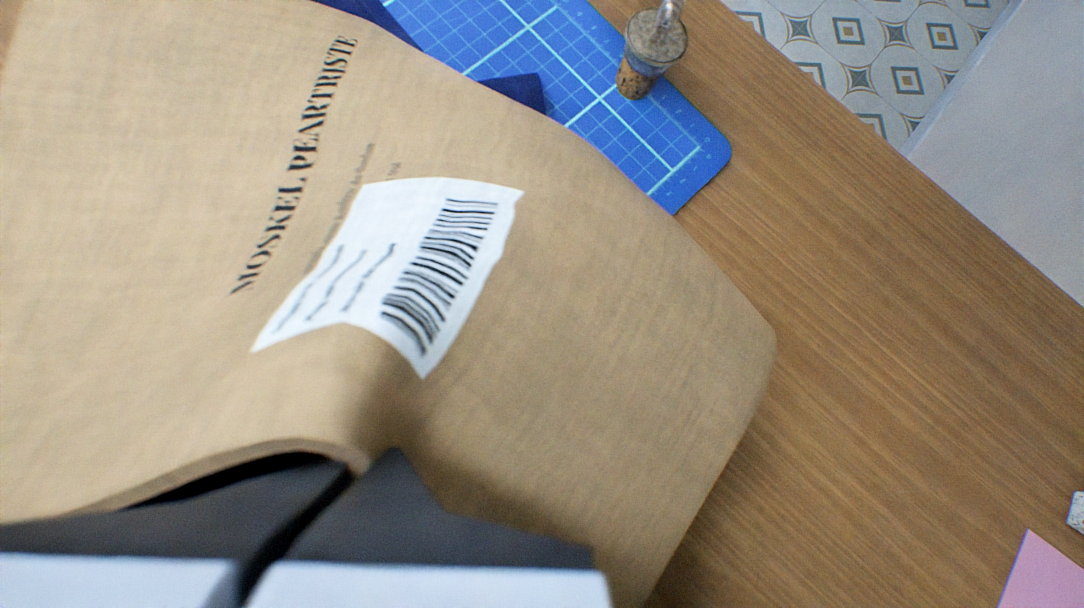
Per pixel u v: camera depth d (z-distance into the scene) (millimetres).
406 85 206
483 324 151
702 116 285
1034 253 674
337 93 203
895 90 1486
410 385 132
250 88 203
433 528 79
